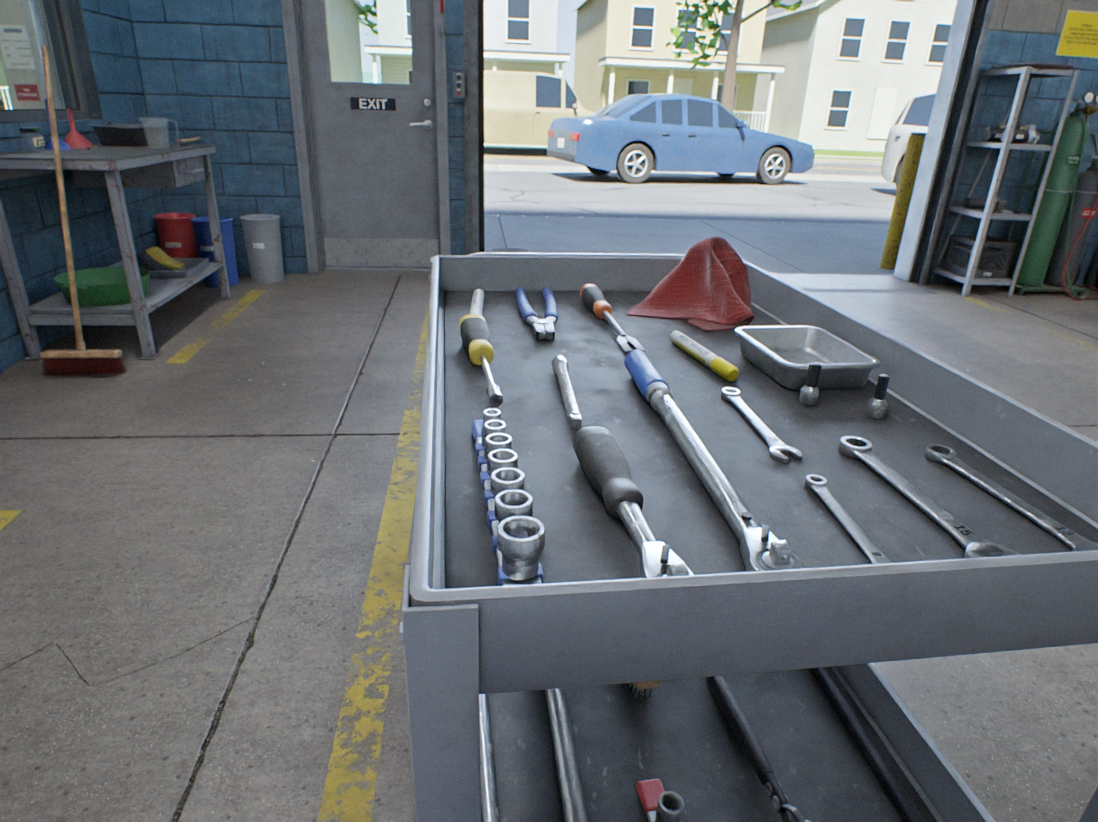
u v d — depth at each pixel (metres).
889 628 0.358
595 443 0.516
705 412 0.645
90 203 3.747
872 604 0.349
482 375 0.714
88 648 1.525
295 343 3.510
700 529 0.462
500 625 0.323
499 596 0.316
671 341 0.836
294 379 3.054
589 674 0.343
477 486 0.505
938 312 4.556
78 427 2.541
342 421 2.669
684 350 0.804
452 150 4.693
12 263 3.004
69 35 3.664
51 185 3.393
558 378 0.688
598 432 0.532
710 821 0.643
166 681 1.448
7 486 2.141
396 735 1.346
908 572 0.344
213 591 1.720
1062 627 0.376
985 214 4.794
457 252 4.977
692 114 11.985
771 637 0.349
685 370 0.749
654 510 0.482
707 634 0.342
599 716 0.752
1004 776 1.301
